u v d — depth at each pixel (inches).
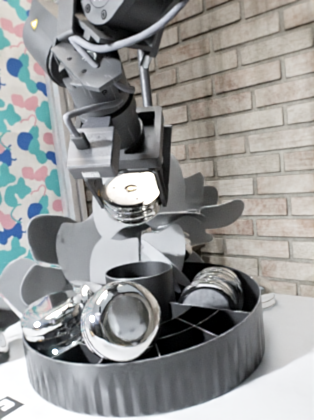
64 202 35.88
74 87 13.71
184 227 23.49
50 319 16.83
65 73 14.18
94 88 13.11
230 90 52.97
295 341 19.21
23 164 33.18
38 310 17.48
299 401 14.55
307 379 15.89
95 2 12.82
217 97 54.58
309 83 46.45
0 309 22.03
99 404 14.77
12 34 32.63
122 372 14.40
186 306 18.60
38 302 18.29
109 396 14.60
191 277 25.21
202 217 22.80
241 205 22.17
